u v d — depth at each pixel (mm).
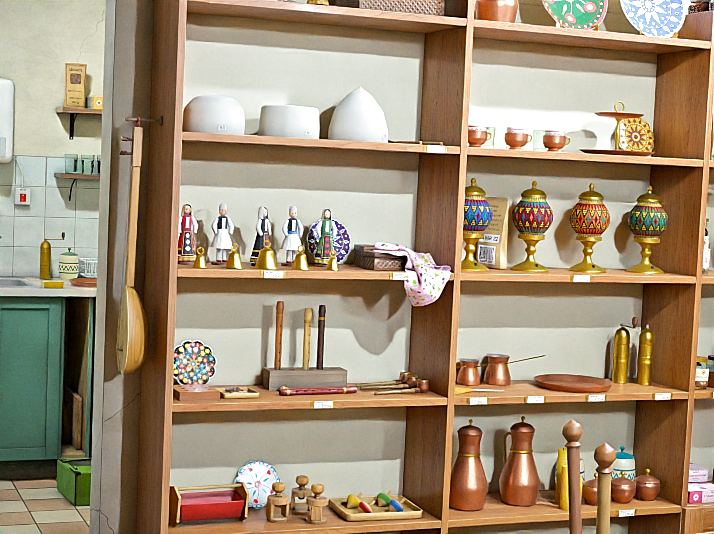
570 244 4558
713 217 4764
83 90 6614
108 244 3988
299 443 4257
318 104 4183
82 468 5897
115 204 3982
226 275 3808
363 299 4295
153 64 3962
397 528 4076
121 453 4055
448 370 4099
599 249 4602
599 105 4553
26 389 6196
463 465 4264
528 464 4355
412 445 4337
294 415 4242
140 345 3823
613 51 4555
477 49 4367
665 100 4572
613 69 4561
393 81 4269
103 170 4065
